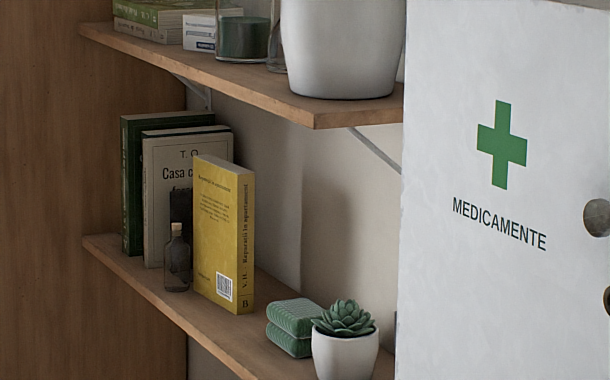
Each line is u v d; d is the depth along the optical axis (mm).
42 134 2321
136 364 2491
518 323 1304
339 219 1950
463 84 1351
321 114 1547
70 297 2407
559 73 1212
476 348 1373
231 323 1950
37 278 2372
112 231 2415
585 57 1178
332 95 1623
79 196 2374
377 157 1836
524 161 1271
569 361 1237
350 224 1922
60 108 2325
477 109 1333
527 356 1295
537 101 1245
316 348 1726
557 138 1223
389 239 1827
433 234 1427
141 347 2488
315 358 1734
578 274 1214
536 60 1241
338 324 1714
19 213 2333
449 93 1375
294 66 1639
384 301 1855
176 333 2513
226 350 1846
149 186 2162
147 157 2150
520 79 1265
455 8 1351
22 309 2372
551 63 1221
